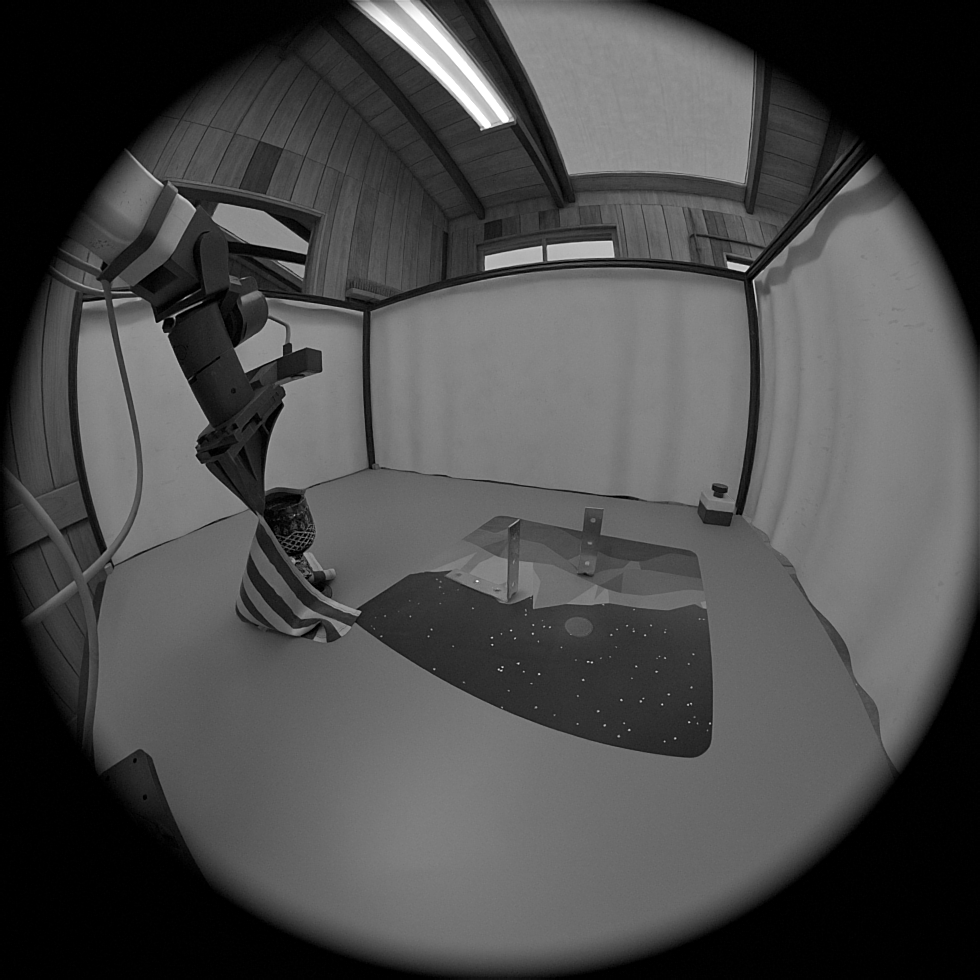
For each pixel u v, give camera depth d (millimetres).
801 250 177
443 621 292
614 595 327
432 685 209
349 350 835
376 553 429
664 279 496
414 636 266
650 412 608
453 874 51
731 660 190
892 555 87
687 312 505
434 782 119
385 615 293
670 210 1033
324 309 698
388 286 1266
